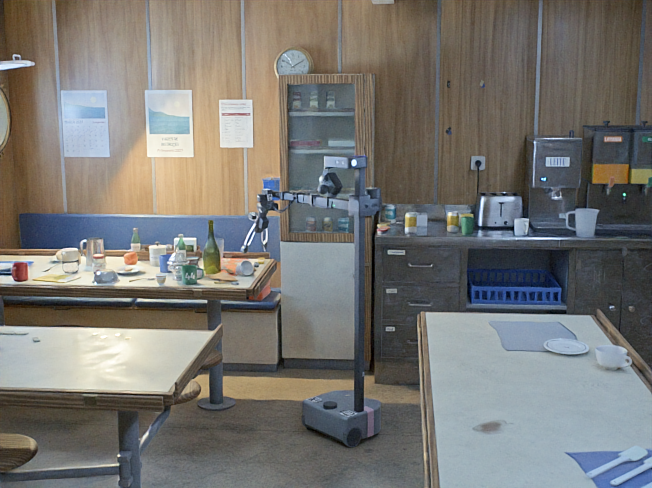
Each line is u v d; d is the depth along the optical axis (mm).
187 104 5499
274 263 4946
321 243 5221
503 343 3365
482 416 2634
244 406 4796
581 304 4897
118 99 5540
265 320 5288
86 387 2903
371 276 5249
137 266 4740
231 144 5518
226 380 5220
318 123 5426
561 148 4964
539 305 4932
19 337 3485
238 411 4723
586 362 3140
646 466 2252
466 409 2691
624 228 4941
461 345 3351
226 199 5589
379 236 4915
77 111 5575
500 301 4961
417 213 5277
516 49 5253
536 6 5198
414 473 3960
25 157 5667
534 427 2547
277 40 5379
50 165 5661
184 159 5569
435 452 2378
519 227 4878
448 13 5253
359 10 5300
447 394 2822
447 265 4930
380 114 5399
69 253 4623
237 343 5332
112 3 5436
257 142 5504
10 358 3216
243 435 4399
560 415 2639
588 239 4805
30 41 5528
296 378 5250
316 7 5322
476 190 5426
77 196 5680
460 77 5313
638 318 4880
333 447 4248
